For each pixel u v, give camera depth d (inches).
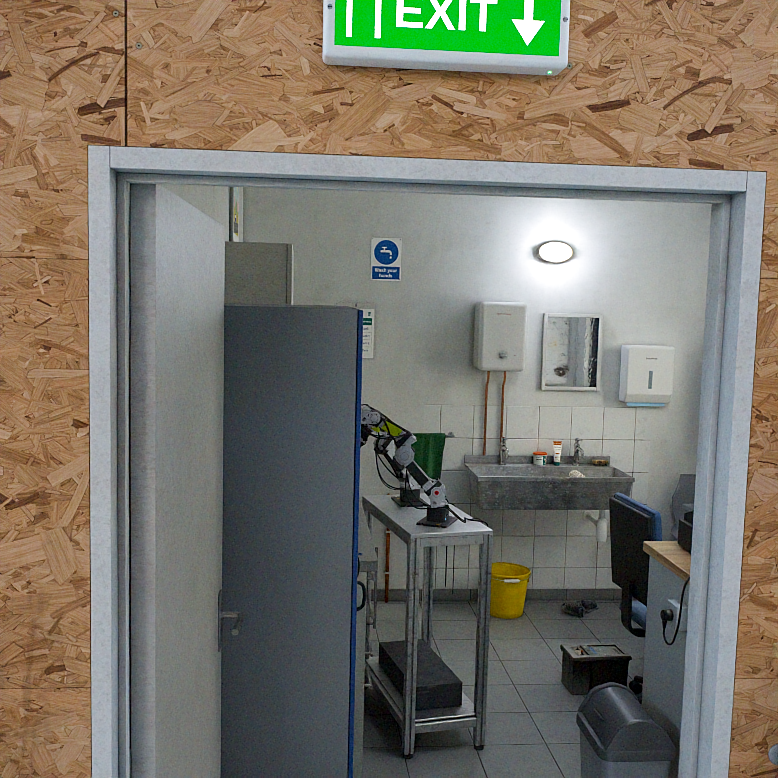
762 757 58.91
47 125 51.23
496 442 223.38
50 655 54.13
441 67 51.95
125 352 54.71
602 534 215.63
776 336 56.24
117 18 51.01
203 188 126.35
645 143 54.35
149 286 57.29
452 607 220.92
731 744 58.62
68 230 51.88
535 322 221.36
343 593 101.09
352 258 215.93
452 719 149.89
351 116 52.67
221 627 94.69
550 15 50.96
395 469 165.18
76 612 54.02
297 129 52.47
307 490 99.61
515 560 226.73
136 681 59.69
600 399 224.68
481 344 212.82
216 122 52.03
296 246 214.49
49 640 54.04
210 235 82.02
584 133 53.97
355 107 52.64
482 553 148.04
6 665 53.96
